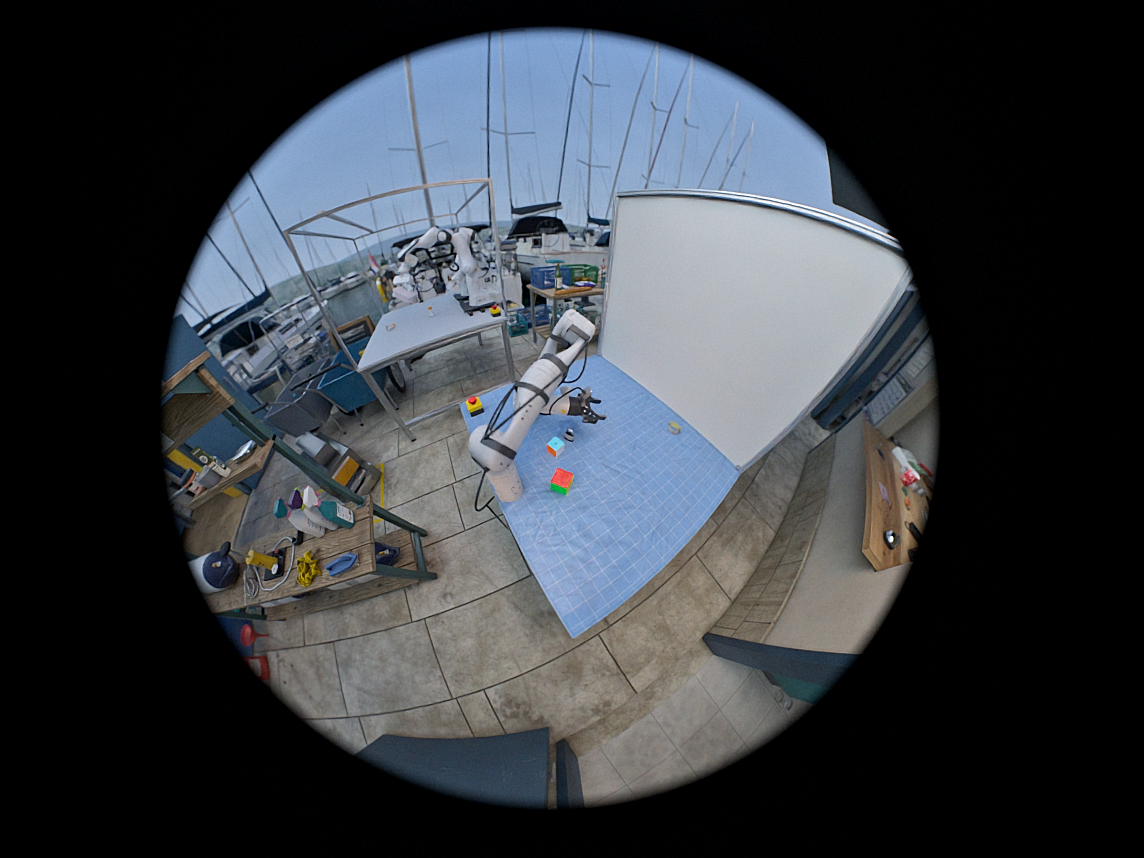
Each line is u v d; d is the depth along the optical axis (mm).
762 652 361
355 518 676
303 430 1412
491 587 1011
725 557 1016
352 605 797
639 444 831
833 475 844
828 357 313
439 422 1922
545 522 632
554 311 2078
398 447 1723
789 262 310
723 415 719
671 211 519
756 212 309
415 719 419
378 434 1819
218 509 883
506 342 1633
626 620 862
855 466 651
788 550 765
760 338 486
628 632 814
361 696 424
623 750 348
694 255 550
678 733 361
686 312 693
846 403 1329
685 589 932
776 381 484
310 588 434
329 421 1967
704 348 692
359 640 659
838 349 281
